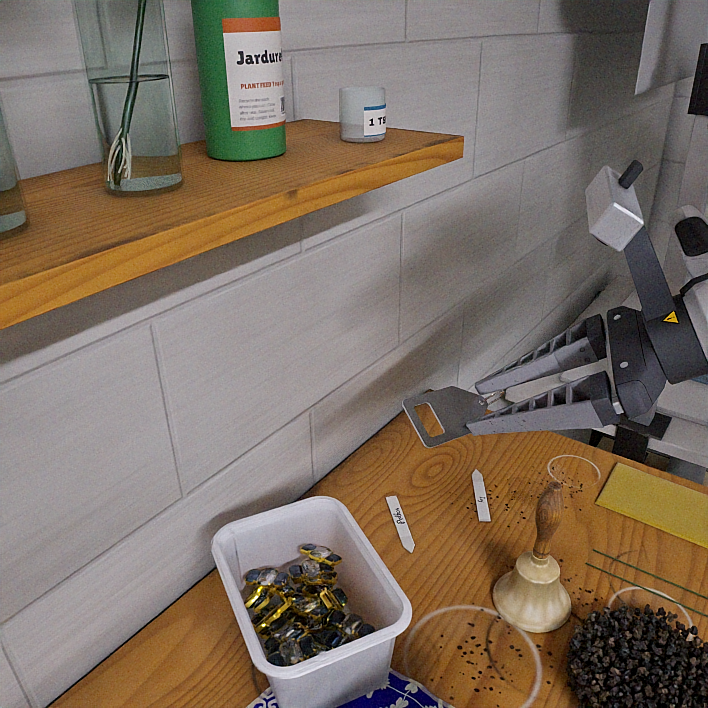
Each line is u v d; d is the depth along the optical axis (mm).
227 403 665
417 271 919
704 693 540
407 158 479
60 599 554
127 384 552
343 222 742
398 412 996
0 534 488
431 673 599
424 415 983
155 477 610
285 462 782
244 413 693
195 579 702
